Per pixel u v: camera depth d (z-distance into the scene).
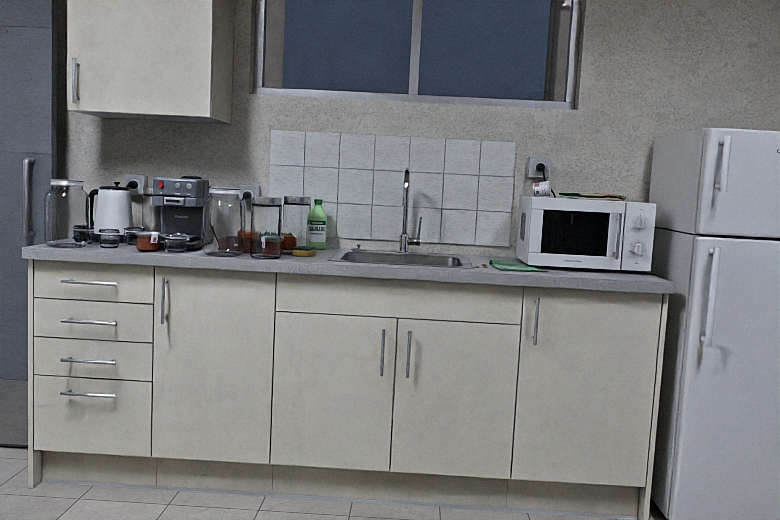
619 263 2.782
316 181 3.204
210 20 2.830
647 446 2.692
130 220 3.013
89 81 2.868
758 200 2.532
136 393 2.732
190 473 2.825
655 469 2.867
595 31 3.110
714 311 2.518
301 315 2.682
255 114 3.190
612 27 3.106
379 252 3.117
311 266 2.622
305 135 3.193
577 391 2.679
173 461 2.822
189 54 2.845
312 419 2.721
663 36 3.103
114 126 3.215
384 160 3.185
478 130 3.167
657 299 2.636
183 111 2.868
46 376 2.736
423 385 2.695
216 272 2.676
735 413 2.610
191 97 2.862
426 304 2.664
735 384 2.600
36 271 2.696
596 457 2.702
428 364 2.686
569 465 2.708
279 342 2.695
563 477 2.714
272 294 2.678
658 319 2.643
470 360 2.680
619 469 2.704
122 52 2.853
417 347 2.681
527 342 2.666
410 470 2.729
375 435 2.720
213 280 2.679
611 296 2.640
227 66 3.079
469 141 3.165
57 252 2.646
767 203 2.532
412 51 3.215
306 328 2.687
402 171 3.195
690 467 2.635
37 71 2.998
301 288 2.672
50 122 3.017
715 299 2.513
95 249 2.701
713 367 2.596
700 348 2.590
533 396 2.686
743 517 2.648
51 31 2.979
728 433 2.618
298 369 2.703
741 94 3.118
